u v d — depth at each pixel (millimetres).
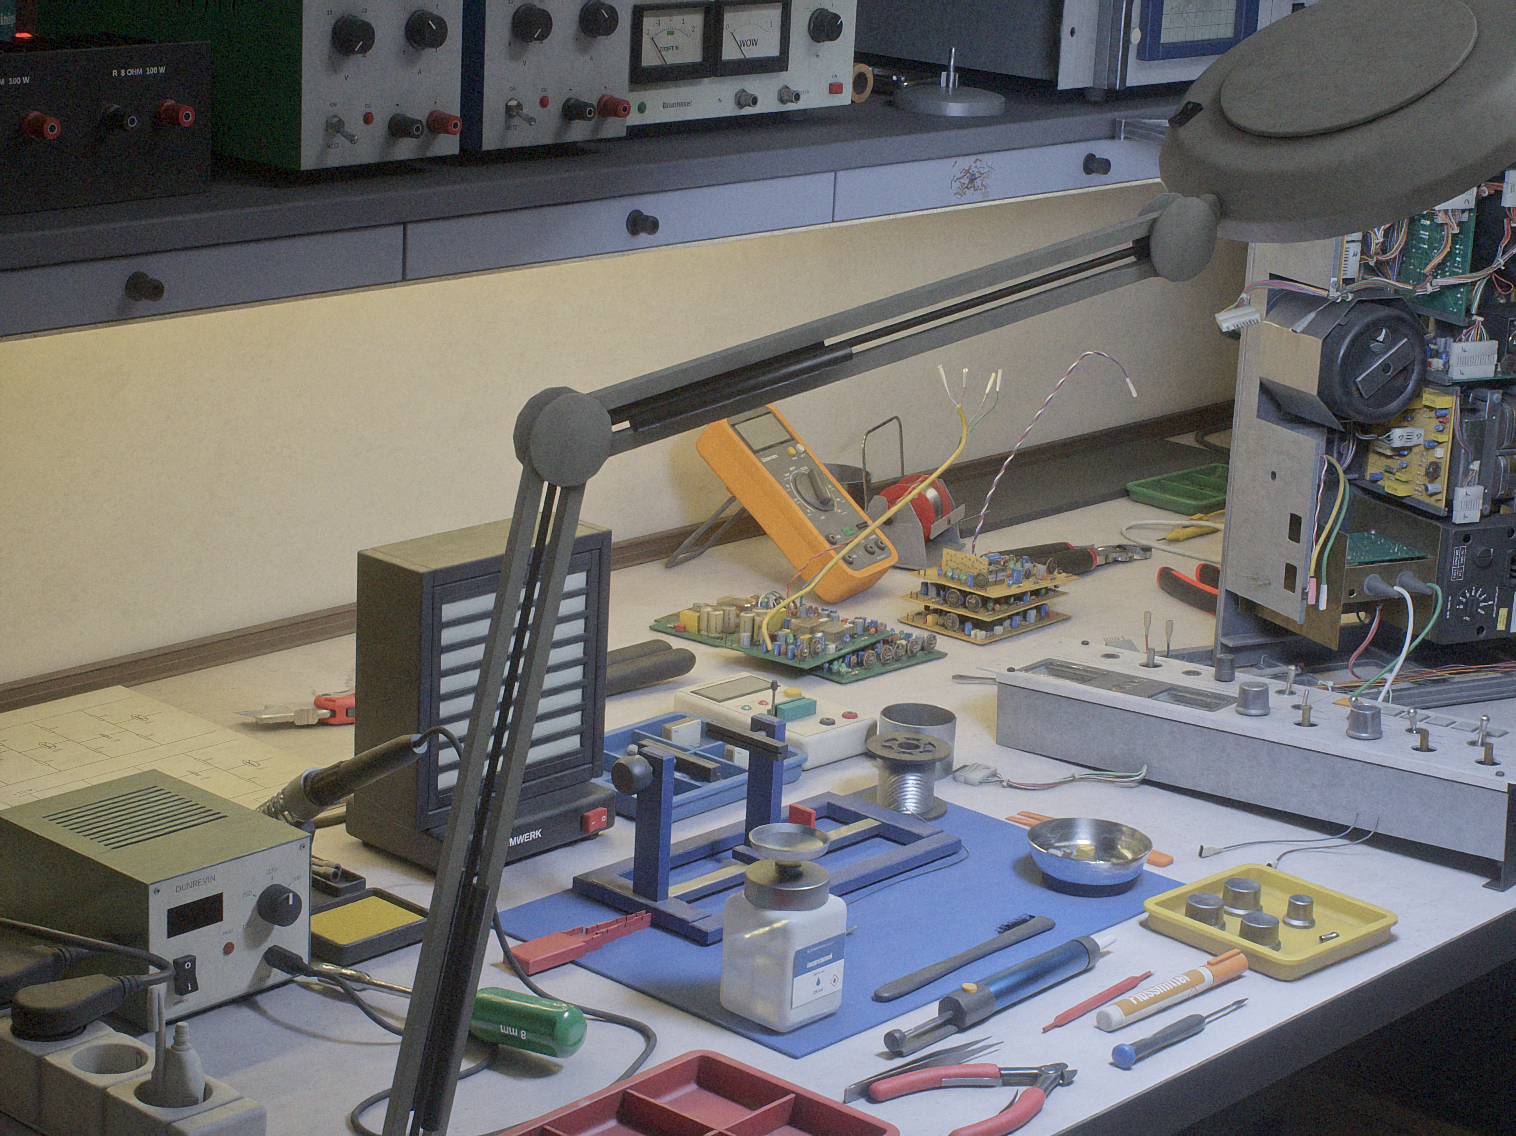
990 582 2623
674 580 2746
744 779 2207
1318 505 2413
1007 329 3136
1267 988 1943
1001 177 2364
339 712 2324
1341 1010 1943
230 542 2451
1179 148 1637
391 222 1918
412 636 1998
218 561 2447
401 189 1922
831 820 2181
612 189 2052
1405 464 2495
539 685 1447
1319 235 1569
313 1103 1723
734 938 1840
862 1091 1761
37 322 1747
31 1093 1670
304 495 2497
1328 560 2456
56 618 2343
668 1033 1834
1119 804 2251
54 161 1784
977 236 3067
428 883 2040
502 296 2610
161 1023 1617
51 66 1769
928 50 2583
